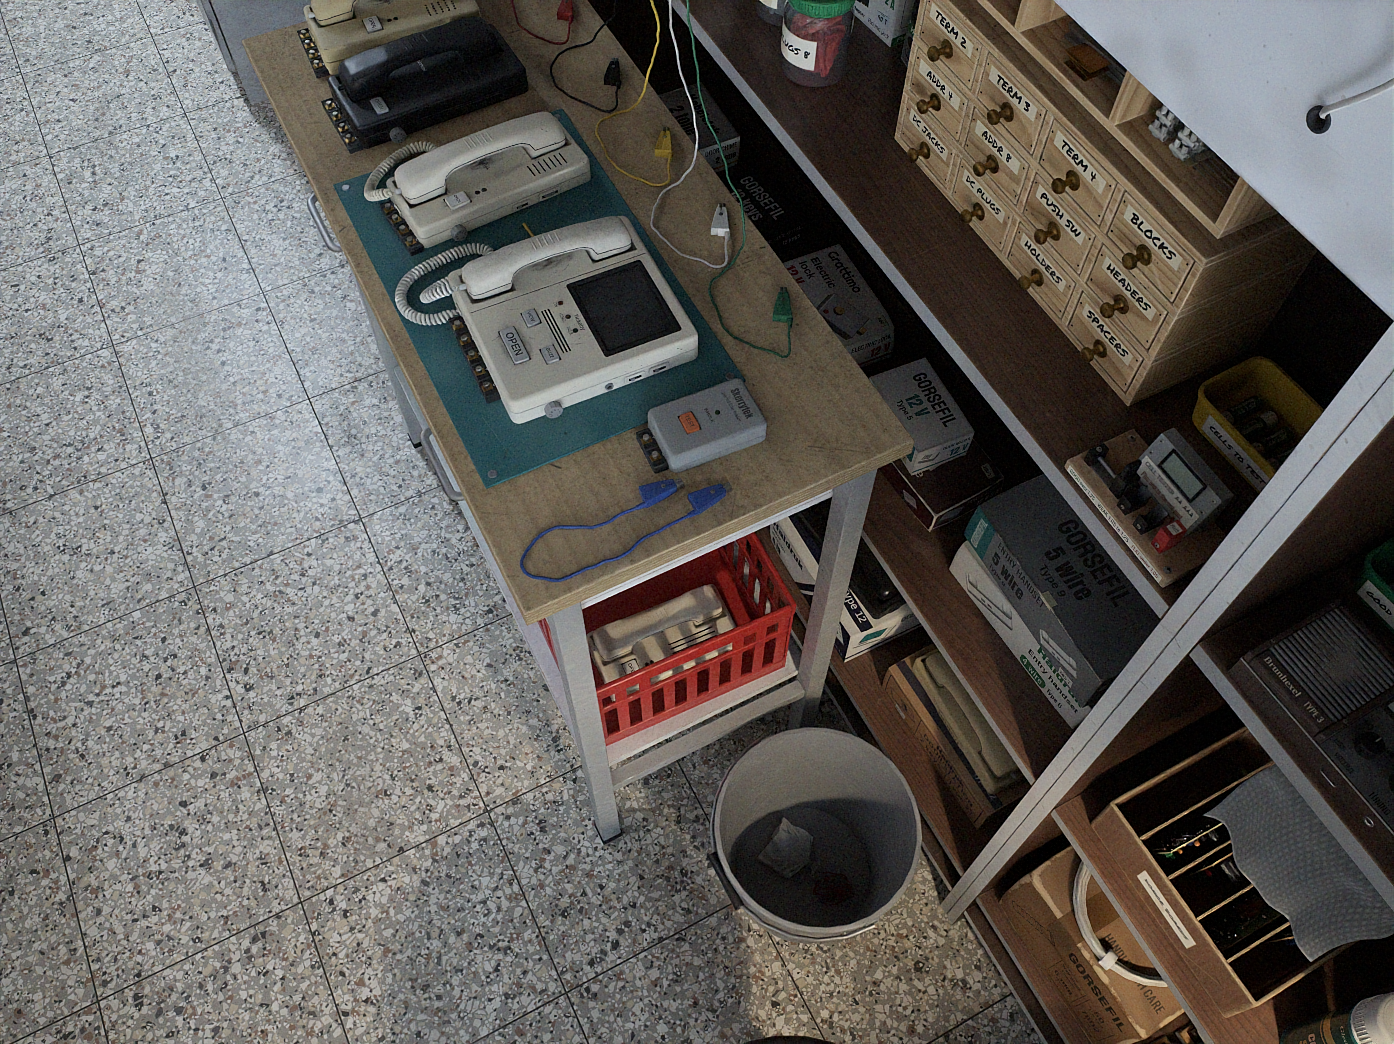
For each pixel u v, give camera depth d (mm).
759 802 1781
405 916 1757
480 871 1793
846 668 1779
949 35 1043
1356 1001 1166
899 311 1629
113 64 2741
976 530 1328
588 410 1180
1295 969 1177
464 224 1292
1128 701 1039
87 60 2747
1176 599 928
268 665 1964
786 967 1726
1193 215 894
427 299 1213
